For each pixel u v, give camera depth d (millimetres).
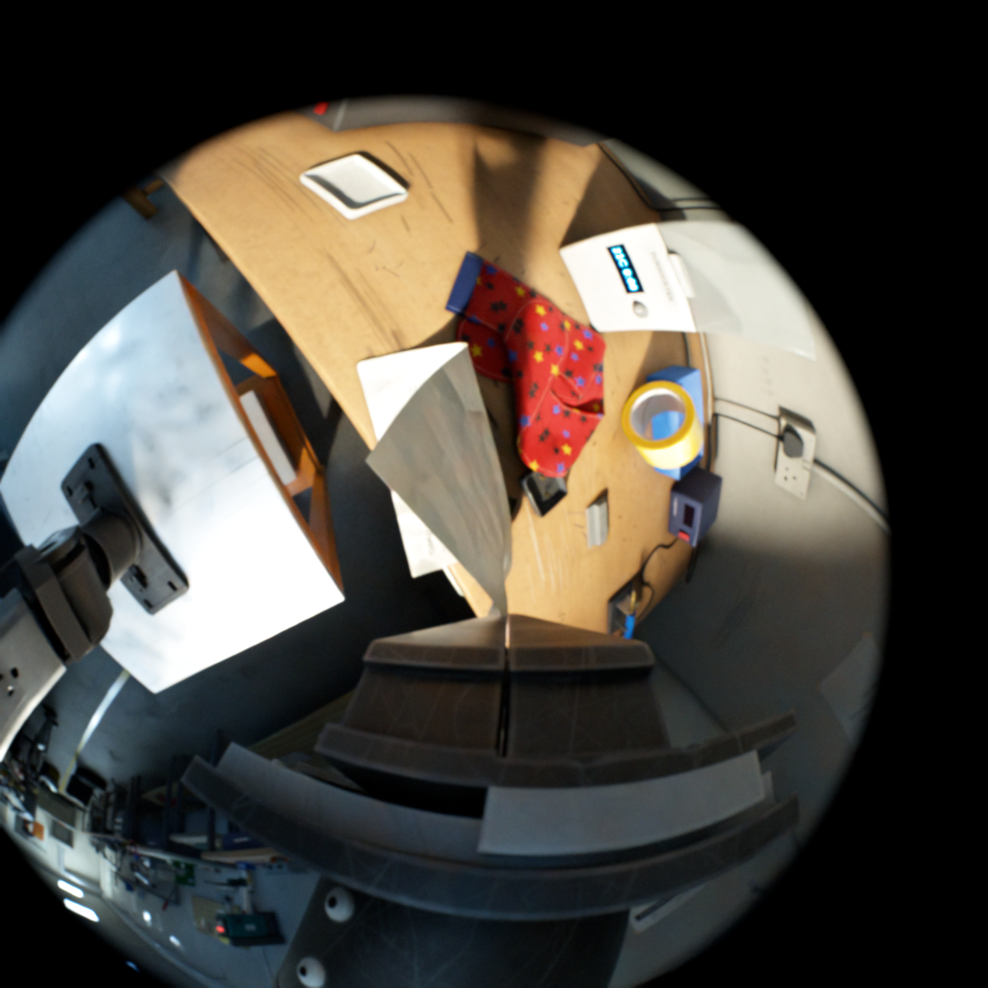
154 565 215
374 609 1334
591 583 426
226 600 272
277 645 1275
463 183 88
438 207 109
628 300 137
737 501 386
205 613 270
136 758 1442
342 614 1295
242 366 670
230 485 218
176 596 239
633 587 494
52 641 85
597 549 386
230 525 235
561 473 276
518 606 390
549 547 349
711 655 687
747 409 237
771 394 155
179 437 179
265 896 973
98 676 989
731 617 538
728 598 533
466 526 111
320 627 1296
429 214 114
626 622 489
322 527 426
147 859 816
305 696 1520
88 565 113
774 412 171
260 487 228
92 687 1000
